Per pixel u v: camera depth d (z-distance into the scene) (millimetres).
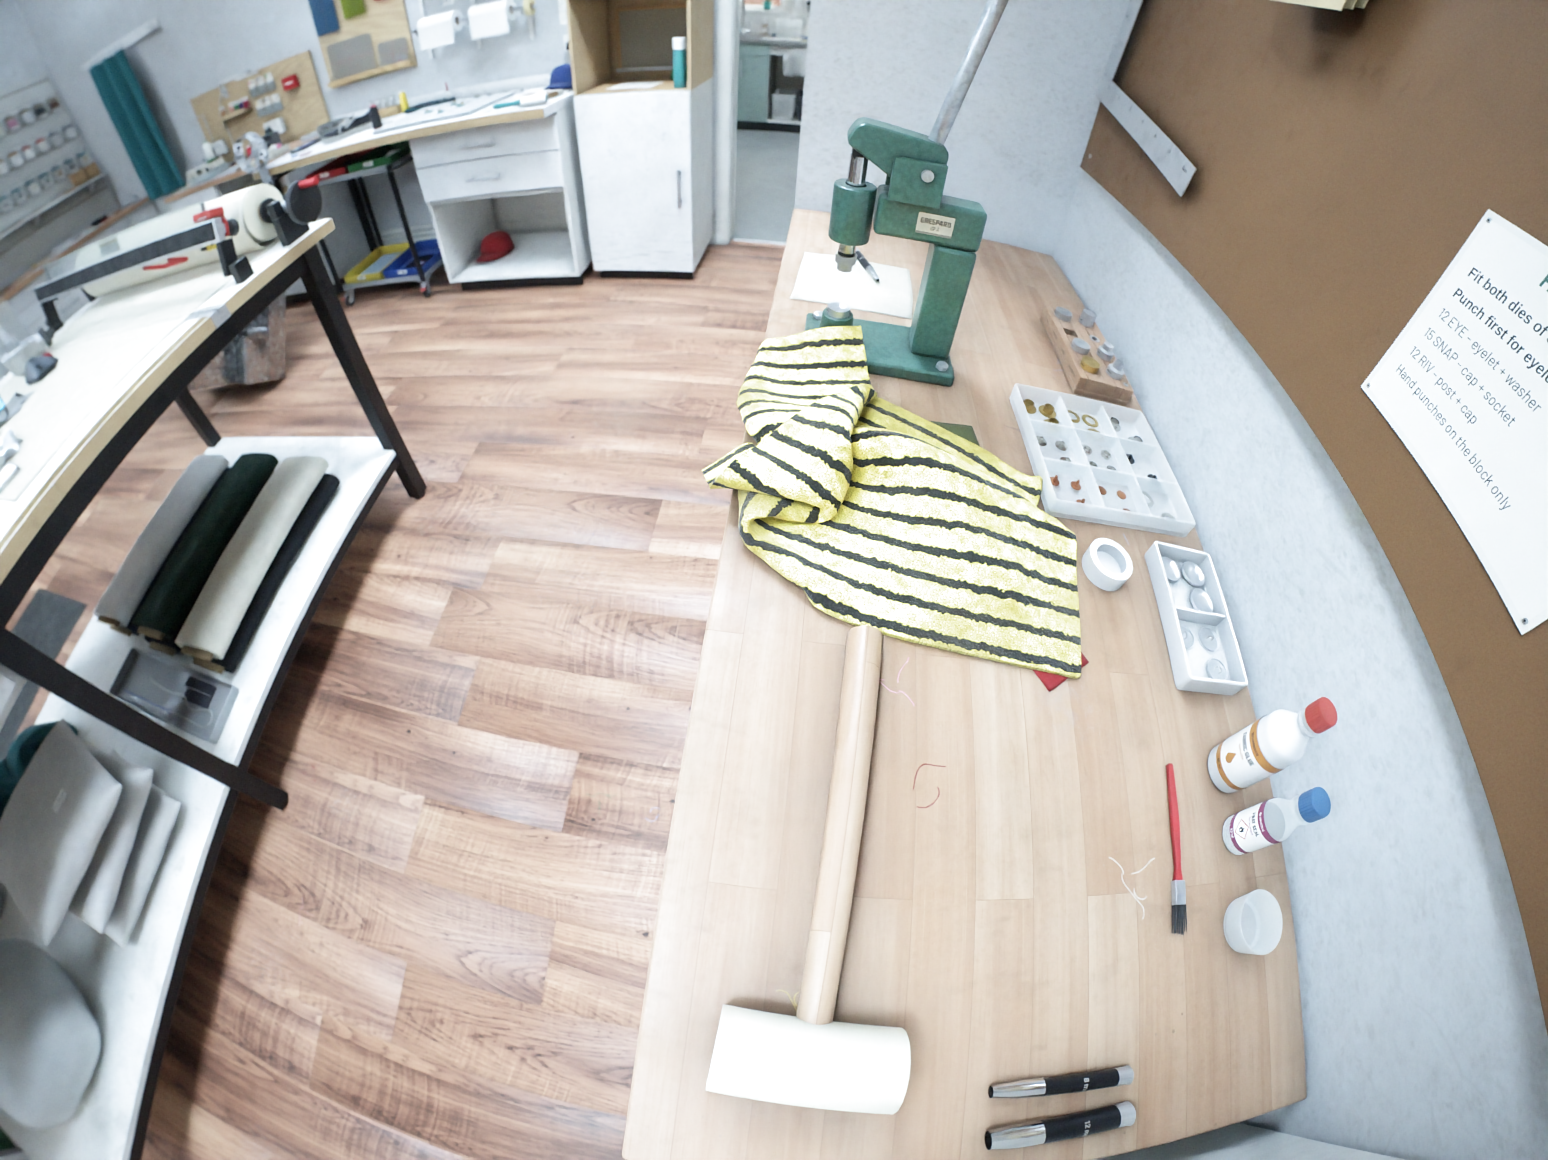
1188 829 334
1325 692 318
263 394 2006
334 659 1317
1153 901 306
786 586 439
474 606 1443
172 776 862
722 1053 224
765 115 4240
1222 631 423
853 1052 228
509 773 1203
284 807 1073
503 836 1120
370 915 973
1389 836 230
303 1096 707
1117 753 369
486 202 2422
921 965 291
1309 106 267
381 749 1197
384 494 1658
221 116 1770
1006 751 371
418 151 1760
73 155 1586
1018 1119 232
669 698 1336
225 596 1012
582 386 1975
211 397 2021
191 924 727
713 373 2035
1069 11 536
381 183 2350
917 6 583
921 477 473
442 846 1089
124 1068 494
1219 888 307
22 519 415
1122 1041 254
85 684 551
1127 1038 255
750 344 2155
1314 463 344
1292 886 305
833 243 802
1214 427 486
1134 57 513
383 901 997
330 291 1042
